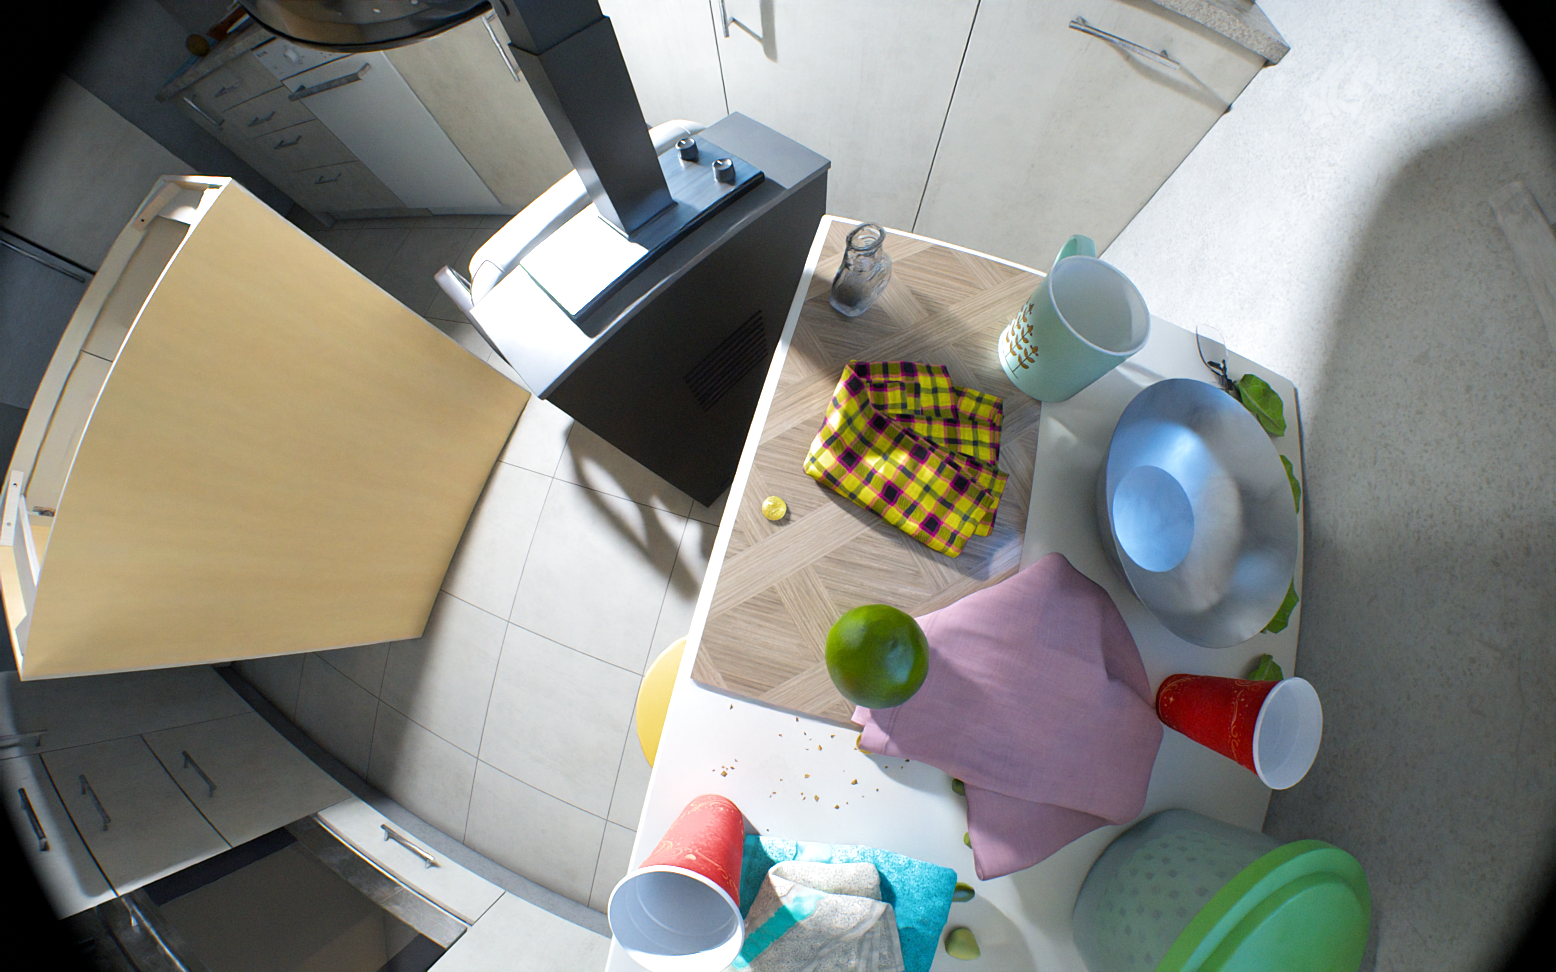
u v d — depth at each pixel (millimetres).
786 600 307
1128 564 297
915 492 303
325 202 1204
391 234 1355
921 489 303
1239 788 263
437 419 870
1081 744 259
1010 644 265
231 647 490
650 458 635
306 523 614
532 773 944
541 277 370
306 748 890
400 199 1182
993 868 238
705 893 223
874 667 227
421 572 964
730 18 558
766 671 296
